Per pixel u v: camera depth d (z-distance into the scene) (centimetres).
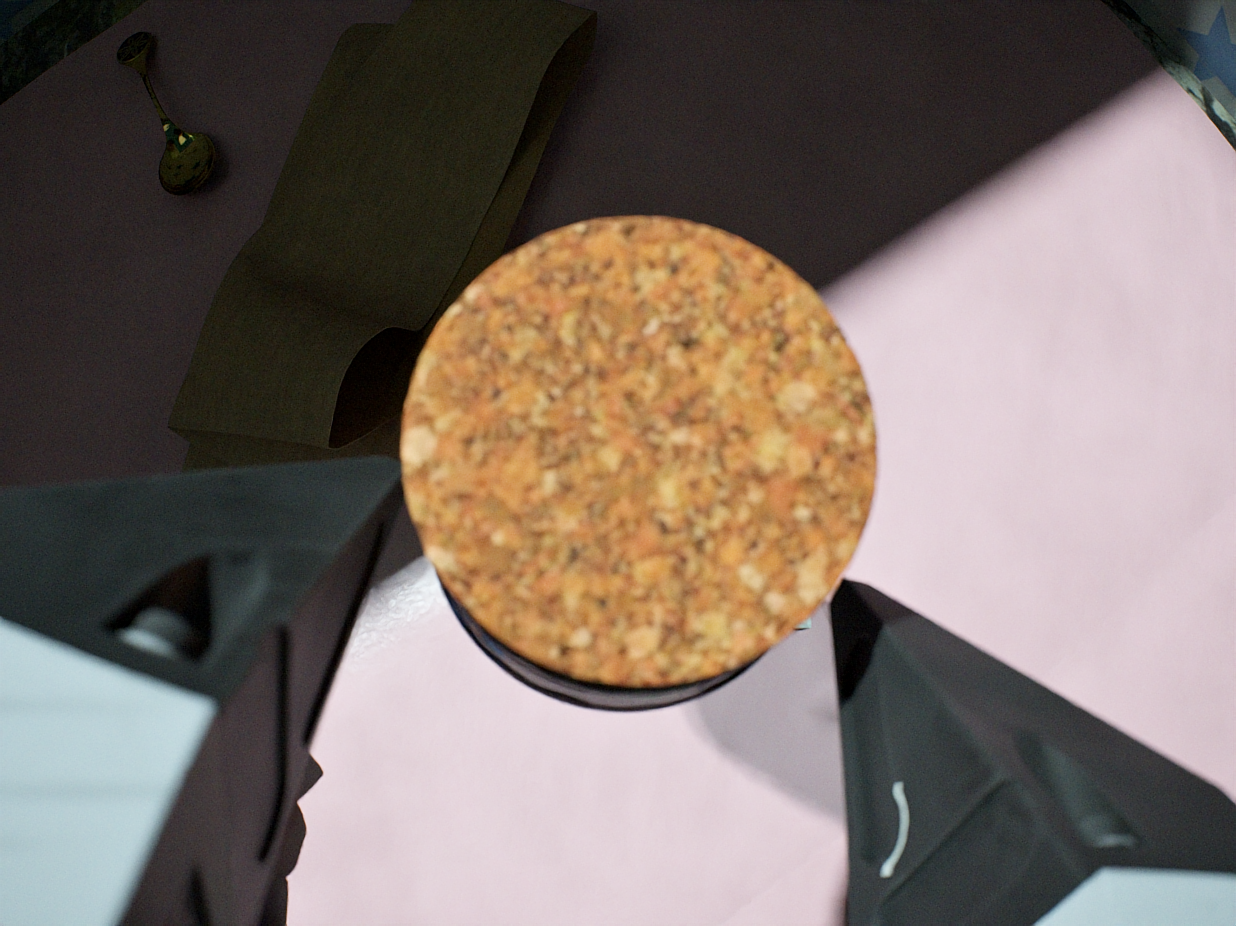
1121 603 30.1
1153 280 33.1
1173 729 28.8
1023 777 6.5
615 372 8.9
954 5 36.6
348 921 29.0
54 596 5.1
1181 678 29.2
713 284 9.1
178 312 34.9
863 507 8.6
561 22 33.0
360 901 29.2
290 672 6.4
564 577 8.5
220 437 32.9
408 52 34.2
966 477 31.6
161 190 36.4
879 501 31.6
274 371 29.2
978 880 6.4
